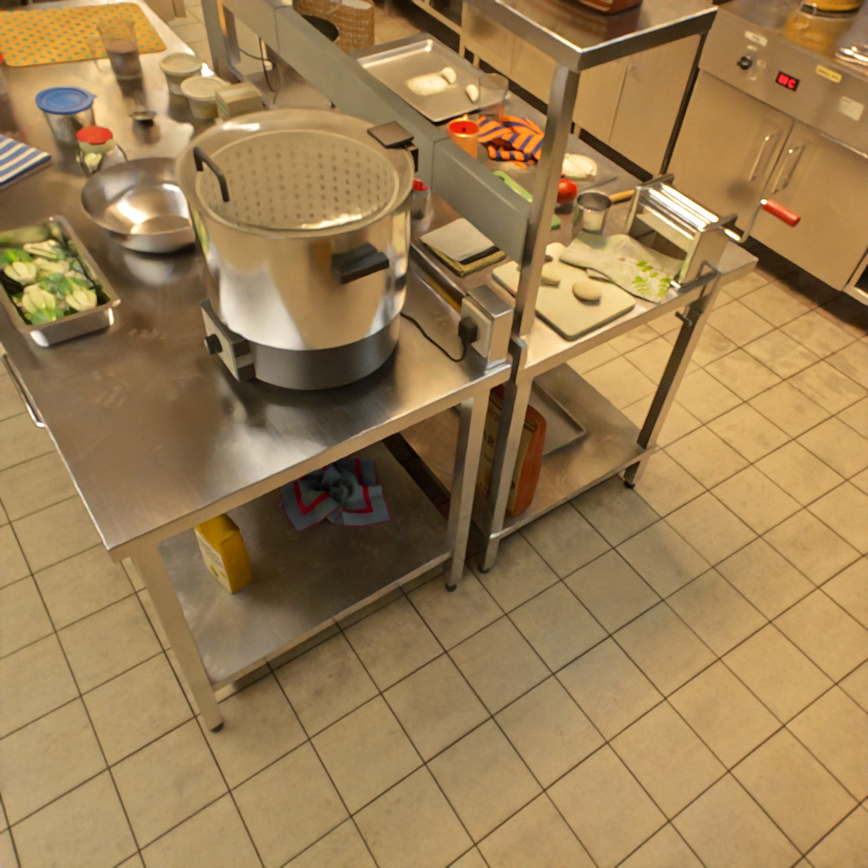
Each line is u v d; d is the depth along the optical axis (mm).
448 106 2216
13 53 2172
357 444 1376
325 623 1854
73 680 1960
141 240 1571
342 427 1373
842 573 2275
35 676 1963
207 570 1922
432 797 1817
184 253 1672
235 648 1794
